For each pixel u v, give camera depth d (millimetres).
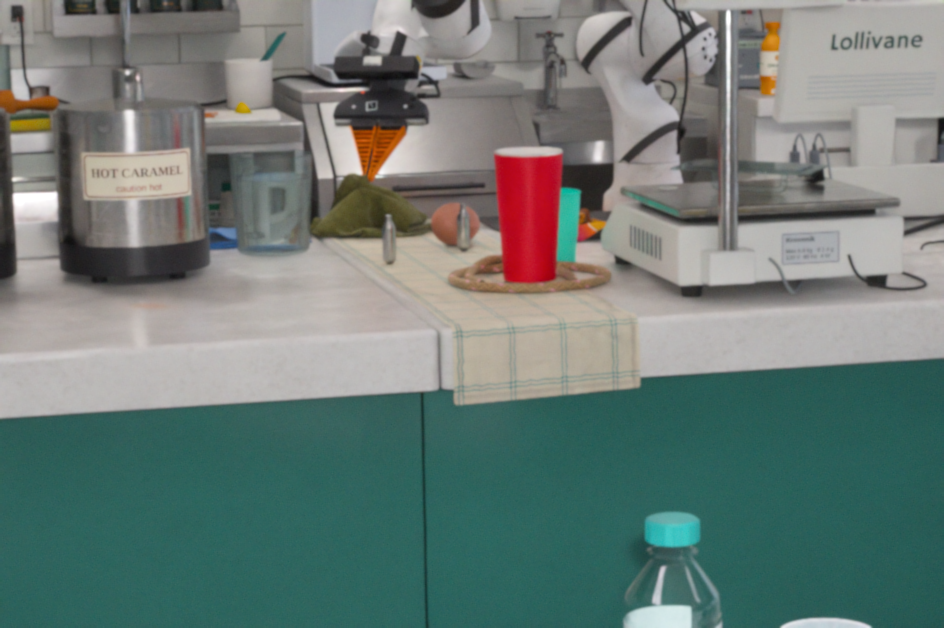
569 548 2957
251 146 5095
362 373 2746
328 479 2871
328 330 2767
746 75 5743
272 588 2878
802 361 2868
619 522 2966
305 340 2726
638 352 2811
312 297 2996
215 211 5441
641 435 2954
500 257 3158
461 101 5364
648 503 2971
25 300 3010
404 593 2917
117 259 3104
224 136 5062
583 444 2939
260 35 5701
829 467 3019
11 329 2808
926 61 3585
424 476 2900
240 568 2864
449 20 3620
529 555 2946
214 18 5562
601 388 2808
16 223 3350
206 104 5534
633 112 4070
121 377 2683
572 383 2799
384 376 2752
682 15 3985
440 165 5209
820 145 5559
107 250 3104
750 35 5778
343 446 2869
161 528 2834
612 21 4087
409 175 5184
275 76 5725
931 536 3067
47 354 2662
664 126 4066
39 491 2794
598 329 2798
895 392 3023
